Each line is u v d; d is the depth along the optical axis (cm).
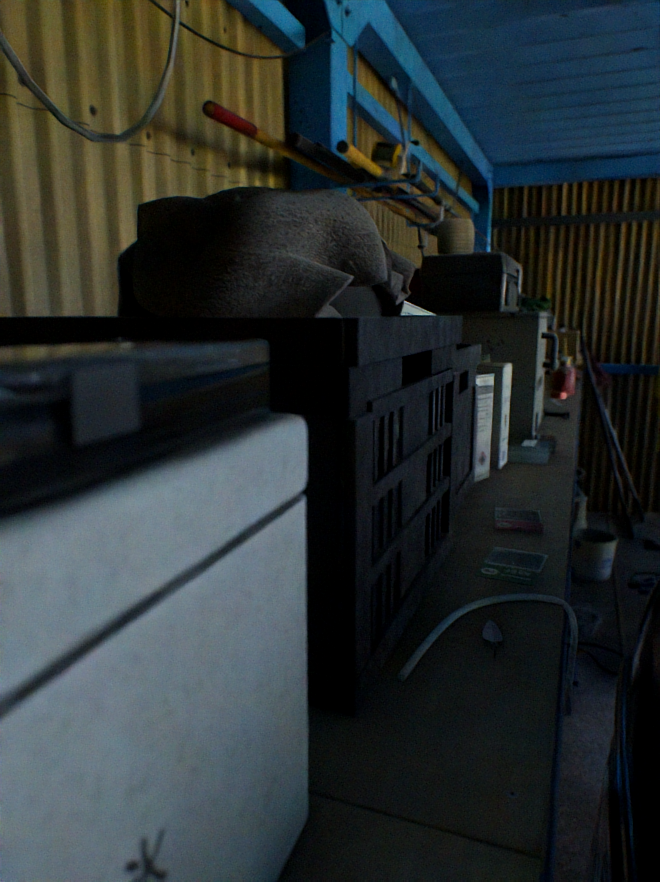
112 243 116.4
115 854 18.7
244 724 26.5
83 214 108.9
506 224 449.7
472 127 347.9
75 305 110.0
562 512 90.6
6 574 14.2
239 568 25.2
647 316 433.0
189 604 21.8
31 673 15.3
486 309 131.8
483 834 34.7
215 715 24.1
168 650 20.7
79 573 16.5
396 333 46.7
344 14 173.6
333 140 174.2
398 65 228.3
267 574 27.8
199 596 22.4
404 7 212.7
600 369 444.7
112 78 111.6
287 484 29.3
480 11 221.7
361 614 43.8
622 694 82.6
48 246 102.9
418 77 249.8
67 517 16.2
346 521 41.5
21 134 97.3
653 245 423.8
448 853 33.4
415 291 204.0
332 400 41.0
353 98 207.7
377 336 42.4
